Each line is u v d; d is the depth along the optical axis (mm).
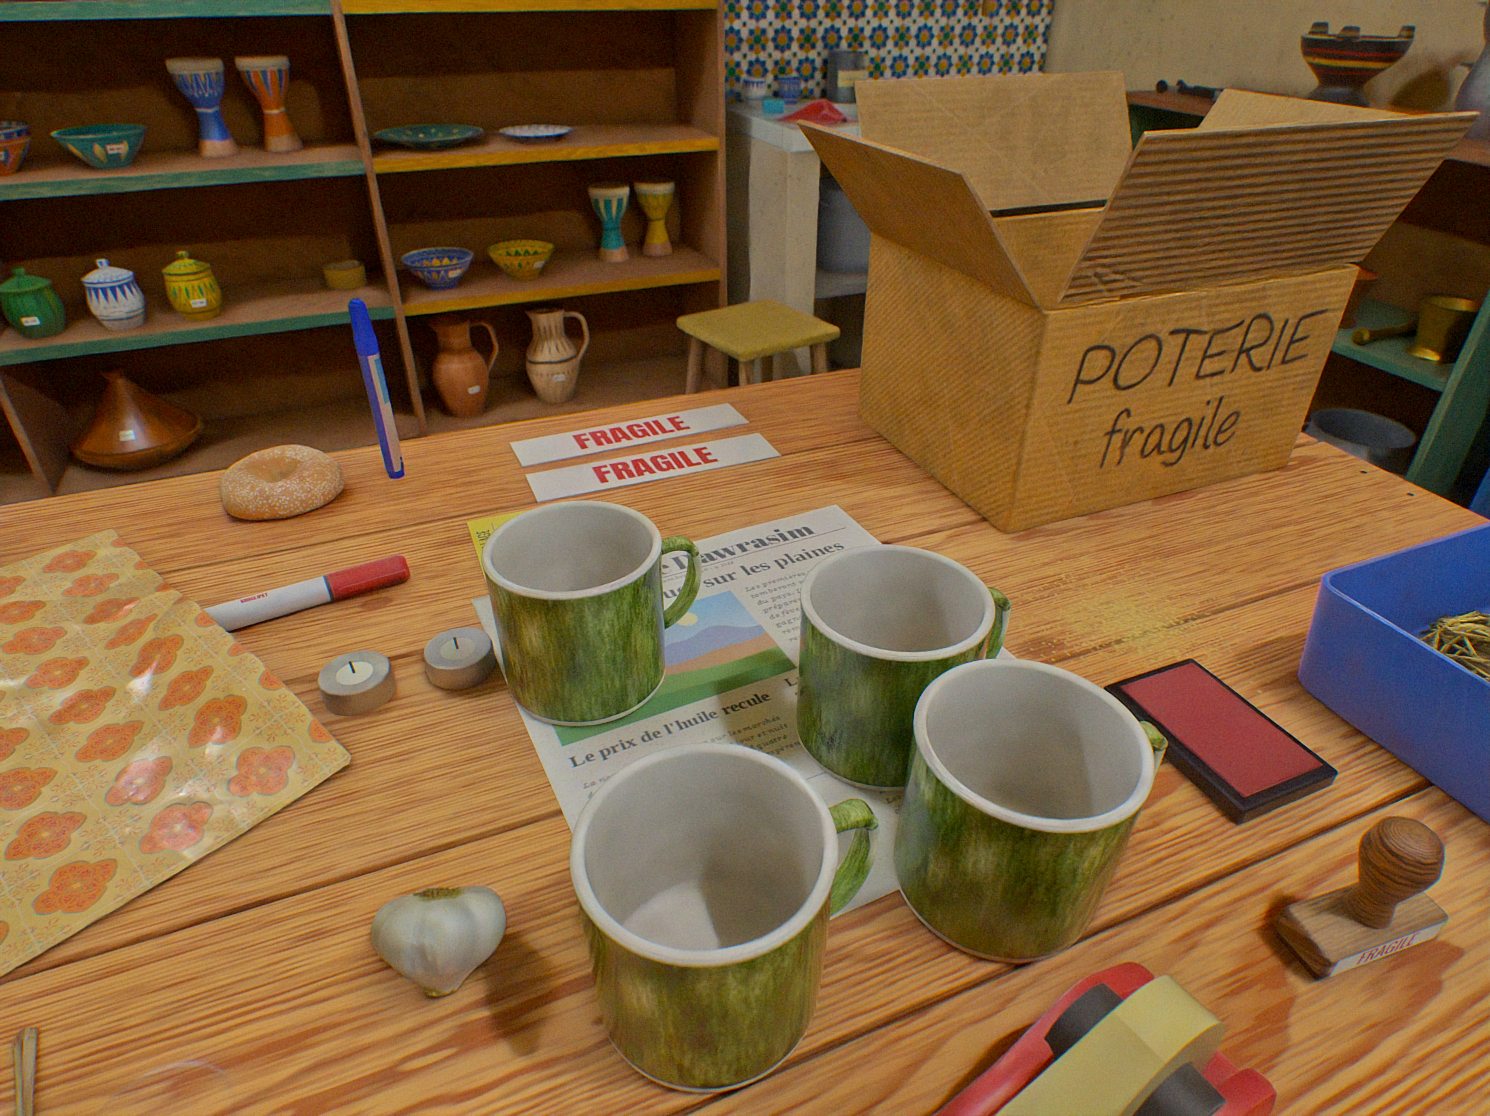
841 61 2596
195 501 677
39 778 443
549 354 2549
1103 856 330
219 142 2101
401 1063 332
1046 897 338
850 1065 331
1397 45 1818
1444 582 529
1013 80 756
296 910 385
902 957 369
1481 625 481
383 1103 320
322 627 549
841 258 2609
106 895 387
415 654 532
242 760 445
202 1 1826
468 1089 324
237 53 2153
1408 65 1989
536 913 385
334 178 2364
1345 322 1982
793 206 2339
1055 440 613
